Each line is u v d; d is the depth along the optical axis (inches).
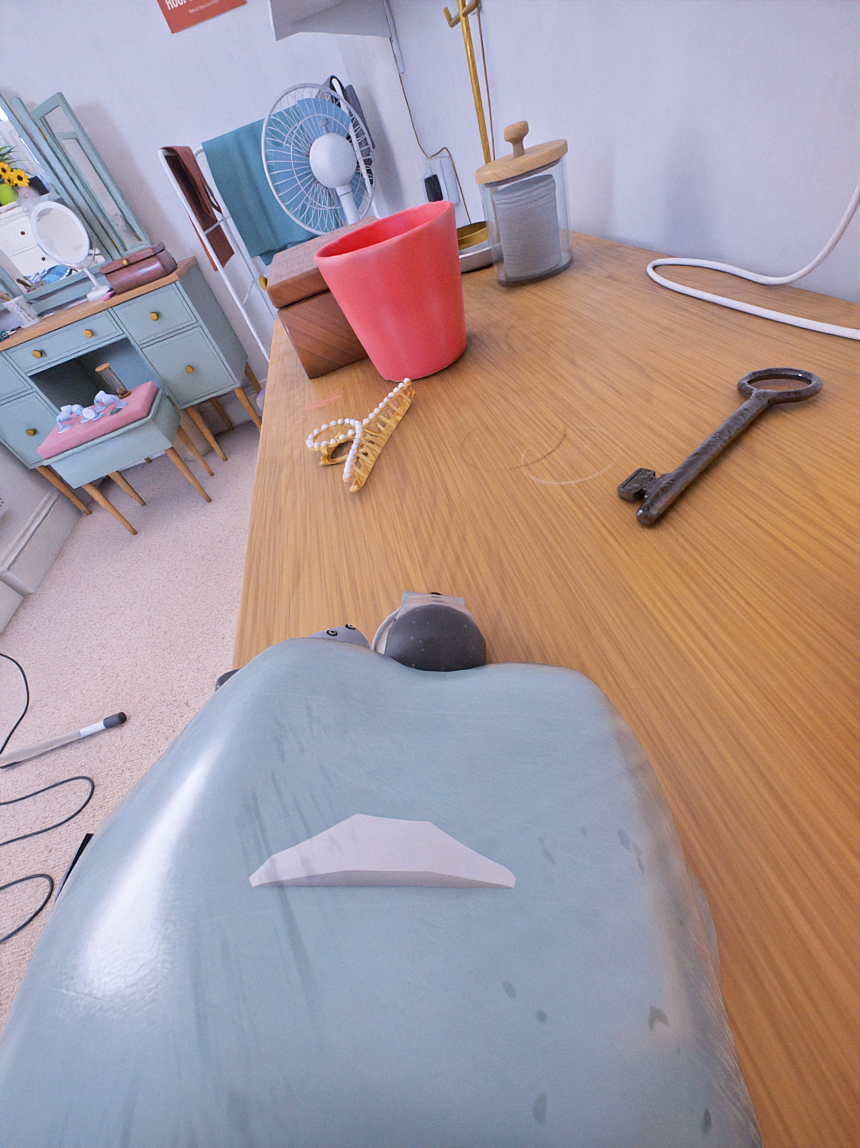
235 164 75.34
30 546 79.26
